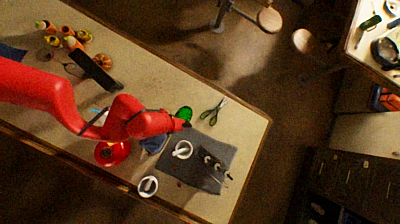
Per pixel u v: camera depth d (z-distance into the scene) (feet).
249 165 2.537
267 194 4.992
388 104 4.378
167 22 5.338
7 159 3.946
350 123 5.060
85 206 4.078
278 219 4.925
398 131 3.863
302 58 6.115
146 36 5.123
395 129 3.935
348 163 3.959
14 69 0.766
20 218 3.804
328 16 6.498
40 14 2.339
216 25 5.474
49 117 2.144
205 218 2.290
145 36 5.117
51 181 4.035
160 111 1.319
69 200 4.038
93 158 2.158
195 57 5.313
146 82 2.457
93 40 2.416
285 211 5.007
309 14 6.552
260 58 5.770
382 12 3.722
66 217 3.969
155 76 2.498
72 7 2.442
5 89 0.737
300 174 5.250
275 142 5.333
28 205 3.872
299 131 5.568
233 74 5.466
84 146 2.162
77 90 2.261
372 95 4.705
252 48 5.779
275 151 5.280
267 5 3.210
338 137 5.196
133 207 4.269
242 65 5.588
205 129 2.503
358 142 4.566
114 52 2.443
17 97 0.771
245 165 2.525
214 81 5.295
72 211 4.012
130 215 4.226
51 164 4.094
